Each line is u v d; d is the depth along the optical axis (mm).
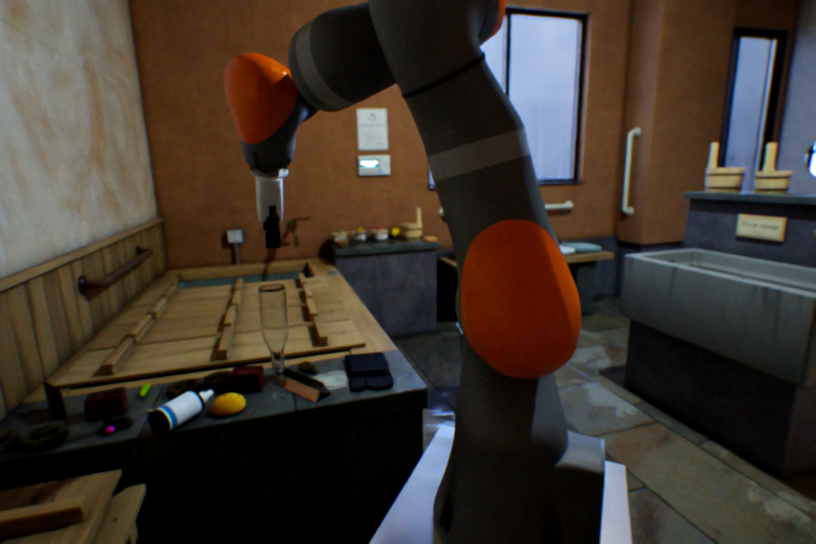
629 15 3282
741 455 1624
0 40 1164
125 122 2169
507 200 537
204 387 1154
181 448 974
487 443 614
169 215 2654
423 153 3032
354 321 1645
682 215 3425
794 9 3716
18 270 1156
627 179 3363
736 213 1963
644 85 3220
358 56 620
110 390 1049
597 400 2035
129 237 2043
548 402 638
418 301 2875
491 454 610
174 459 986
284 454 1060
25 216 1211
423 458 860
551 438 610
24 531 740
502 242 528
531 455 597
